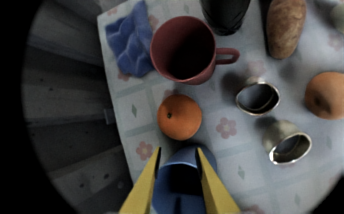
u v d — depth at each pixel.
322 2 0.235
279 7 0.202
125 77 0.285
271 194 0.220
